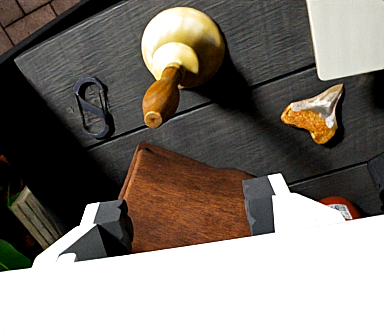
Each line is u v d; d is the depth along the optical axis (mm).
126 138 479
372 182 467
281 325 82
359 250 96
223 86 427
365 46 325
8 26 1421
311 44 389
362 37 321
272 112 436
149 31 396
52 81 450
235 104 437
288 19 379
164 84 300
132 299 96
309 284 90
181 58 356
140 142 464
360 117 424
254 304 88
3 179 1468
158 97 287
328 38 326
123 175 510
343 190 479
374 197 478
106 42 417
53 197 501
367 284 87
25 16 1393
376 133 432
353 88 408
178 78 337
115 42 415
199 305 91
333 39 326
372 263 92
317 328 80
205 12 387
